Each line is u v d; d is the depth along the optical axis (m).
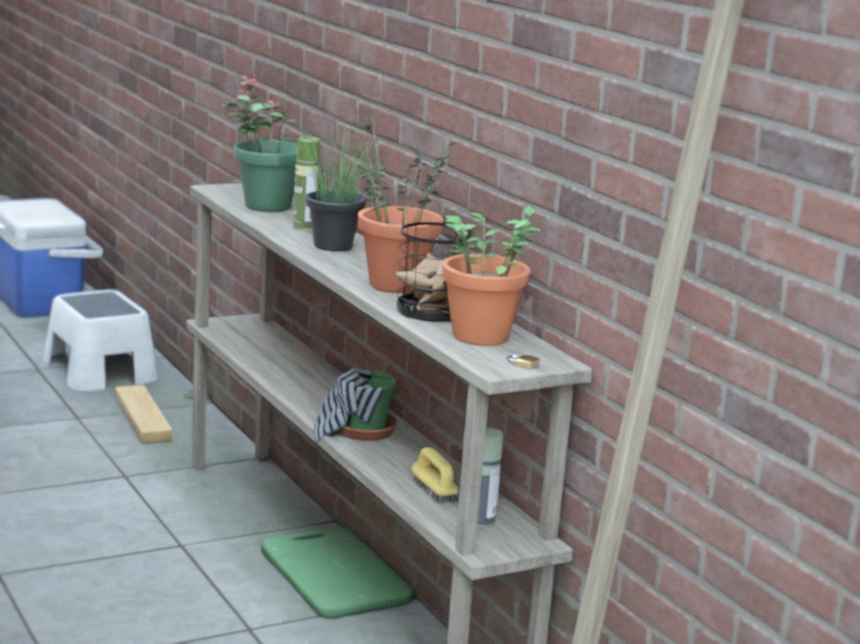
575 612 3.129
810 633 2.513
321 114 3.999
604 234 2.927
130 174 5.432
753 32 2.513
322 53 3.963
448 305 3.184
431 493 3.274
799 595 2.527
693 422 2.735
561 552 3.085
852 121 2.334
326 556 3.862
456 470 3.435
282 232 3.796
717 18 2.435
